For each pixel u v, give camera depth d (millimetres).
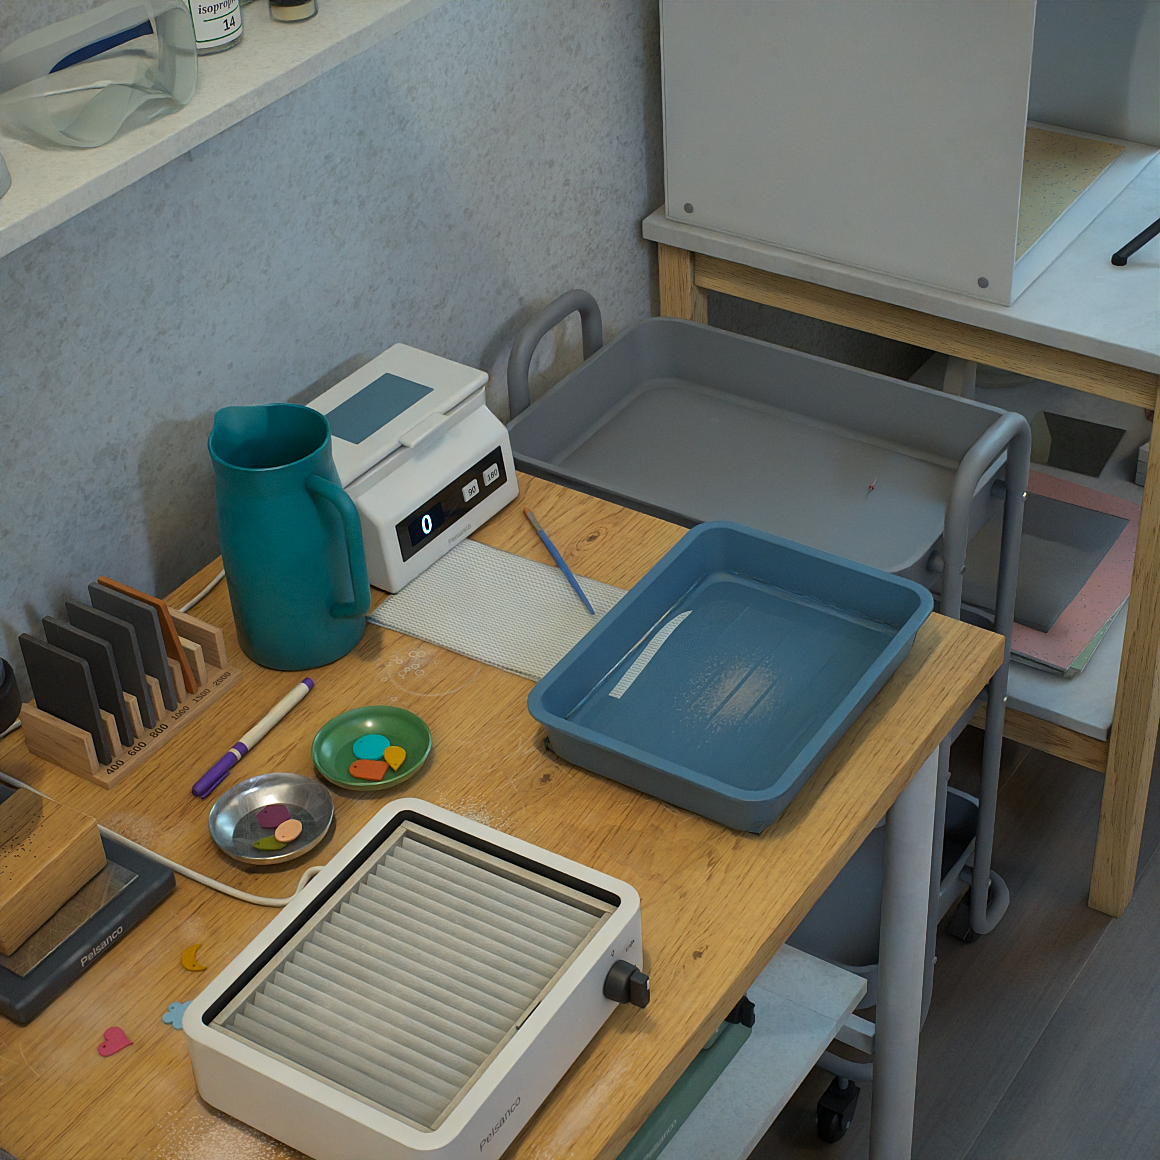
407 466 1718
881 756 1535
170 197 1641
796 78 2047
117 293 1624
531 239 2096
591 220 2181
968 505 1794
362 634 1676
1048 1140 2173
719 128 2133
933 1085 2238
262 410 1613
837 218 2108
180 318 1694
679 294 2289
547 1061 1268
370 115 1820
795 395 2109
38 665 1537
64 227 1556
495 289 2069
